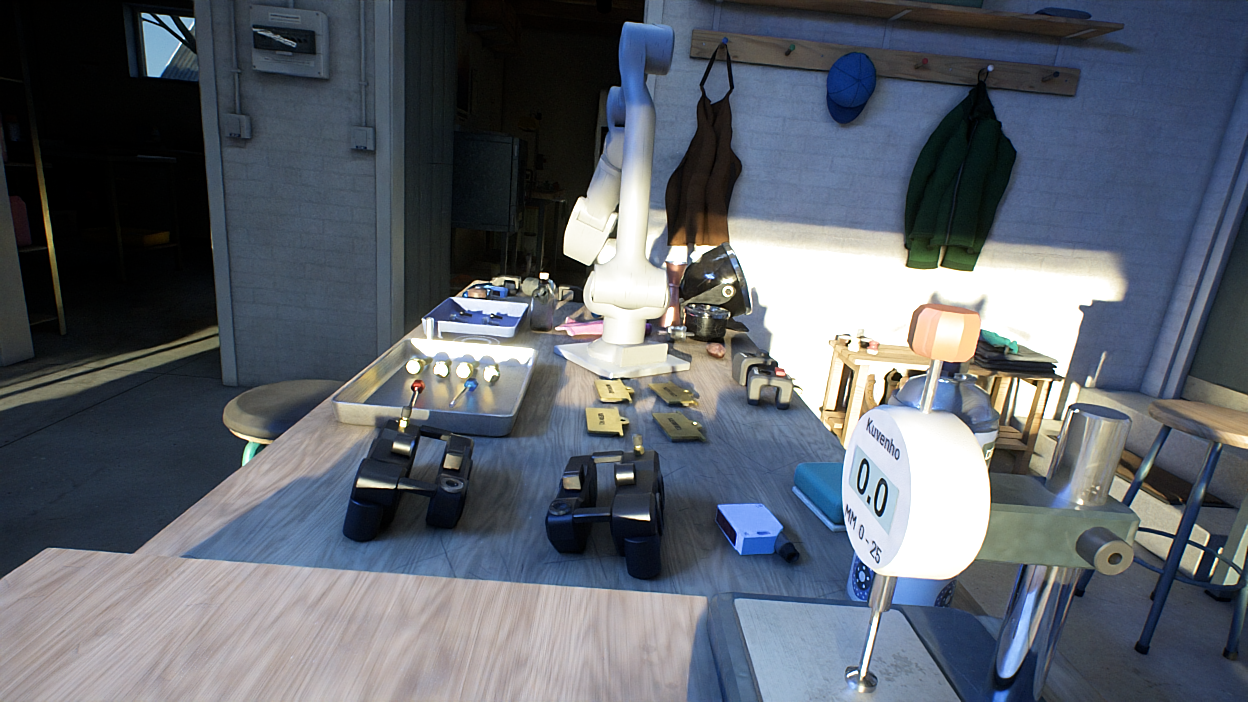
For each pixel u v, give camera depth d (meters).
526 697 0.277
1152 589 2.002
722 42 2.501
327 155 2.676
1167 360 2.862
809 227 2.775
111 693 0.259
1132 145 2.697
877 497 0.243
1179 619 1.861
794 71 2.605
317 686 0.272
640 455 0.551
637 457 0.548
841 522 0.554
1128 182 2.737
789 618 0.310
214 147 2.652
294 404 1.342
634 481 0.505
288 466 0.581
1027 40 2.583
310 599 0.324
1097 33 2.483
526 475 0.607
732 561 0.500
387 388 0.789
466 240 5.519
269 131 2.648
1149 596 1.962
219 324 2.854
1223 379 2.649
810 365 2.945
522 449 0.662
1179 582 2.056
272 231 2.758
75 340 3.343
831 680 0.273
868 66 2.490
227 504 0.512
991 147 2.590
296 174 2.695
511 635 0.313
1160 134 2.686
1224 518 2.144
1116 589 1.983
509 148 3.987
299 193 2.716
